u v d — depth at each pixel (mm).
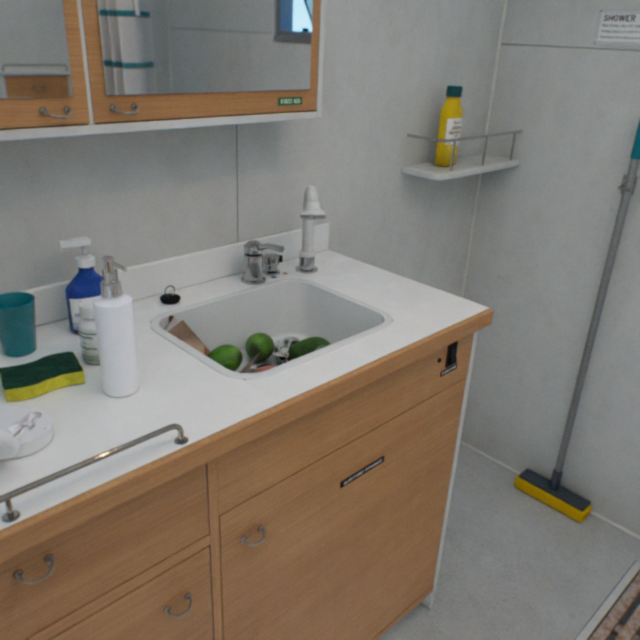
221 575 977
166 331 1108
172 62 990
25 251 1063
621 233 1711
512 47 1792
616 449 1888
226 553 966
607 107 1652
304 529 1096
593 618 1634
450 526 1921
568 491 2013
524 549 1847
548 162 1805
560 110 1742
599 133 1683
